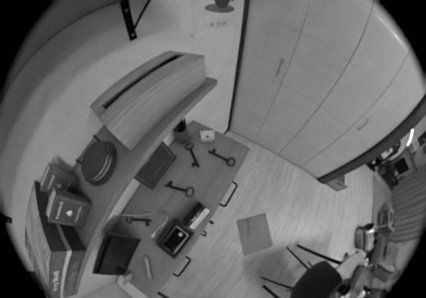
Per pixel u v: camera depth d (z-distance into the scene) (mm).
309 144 1048
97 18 72
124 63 215
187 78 248
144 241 400
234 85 1006
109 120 151
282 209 1191
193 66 239
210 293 758
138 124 202
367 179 1276
